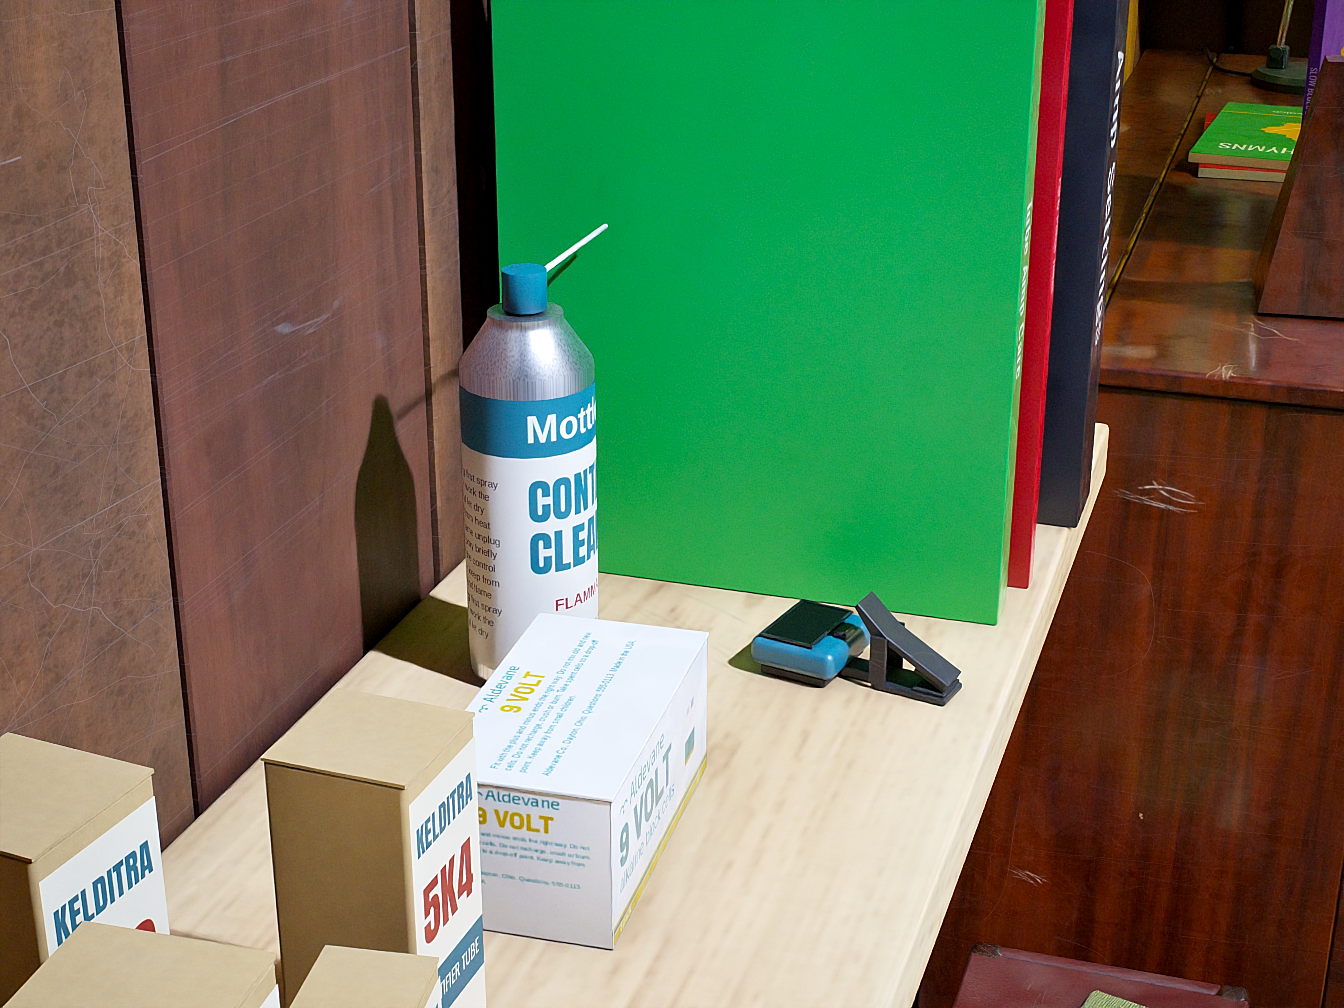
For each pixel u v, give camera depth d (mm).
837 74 791
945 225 799
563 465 764
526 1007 614
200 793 723
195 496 695
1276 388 1682
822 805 722
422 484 874
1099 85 874
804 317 831
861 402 837
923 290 812
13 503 595
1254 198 2242
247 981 434
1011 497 849
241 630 737
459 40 852
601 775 633
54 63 588
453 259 873
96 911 504
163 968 438
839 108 796
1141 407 1733
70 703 635
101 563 643
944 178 793
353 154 776
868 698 796
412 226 834
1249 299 1893
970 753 756
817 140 803
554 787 626
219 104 679
